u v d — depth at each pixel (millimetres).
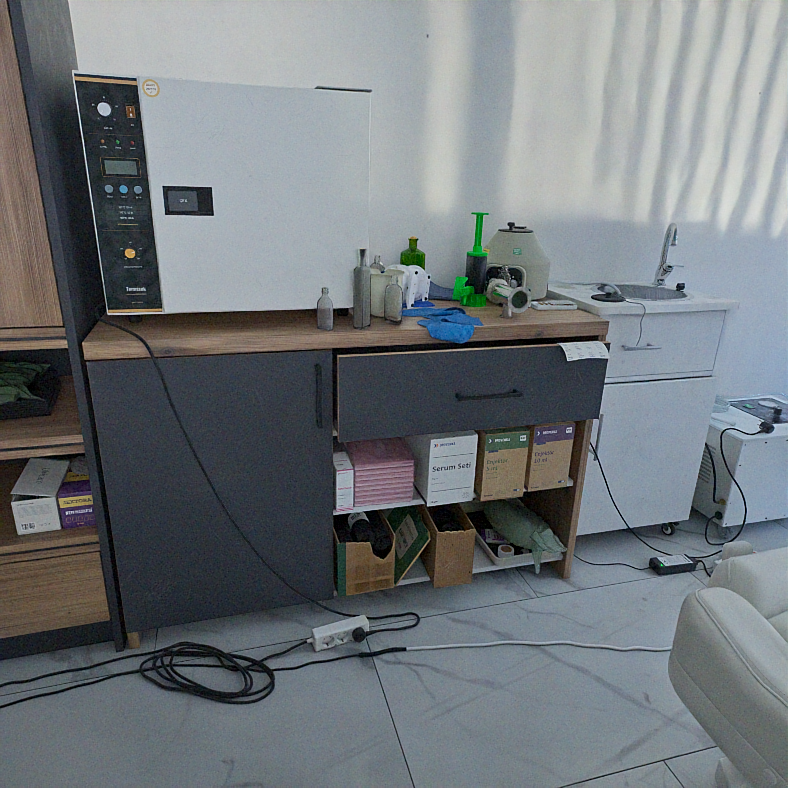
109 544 1611
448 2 1867
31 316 1372
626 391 2021
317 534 1750
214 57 1745
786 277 2590
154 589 1665
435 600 1959
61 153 1400
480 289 1915
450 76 1940
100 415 1468
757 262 2522
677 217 2345
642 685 1657
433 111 1961
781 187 2430
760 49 2207
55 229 1325
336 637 1746
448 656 1733
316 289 1577
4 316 1358
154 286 1494
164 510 1595
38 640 1694
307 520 1726
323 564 1791
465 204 2094
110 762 1404
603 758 1446
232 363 1514
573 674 1685
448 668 1691
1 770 1383
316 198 1501
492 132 2037
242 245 1489
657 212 2314
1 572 1551
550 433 1846
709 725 906
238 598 1749
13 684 1607
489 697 1601
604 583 2069
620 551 2252
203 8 1700
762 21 2173
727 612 920
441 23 1881
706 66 2171
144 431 1511
